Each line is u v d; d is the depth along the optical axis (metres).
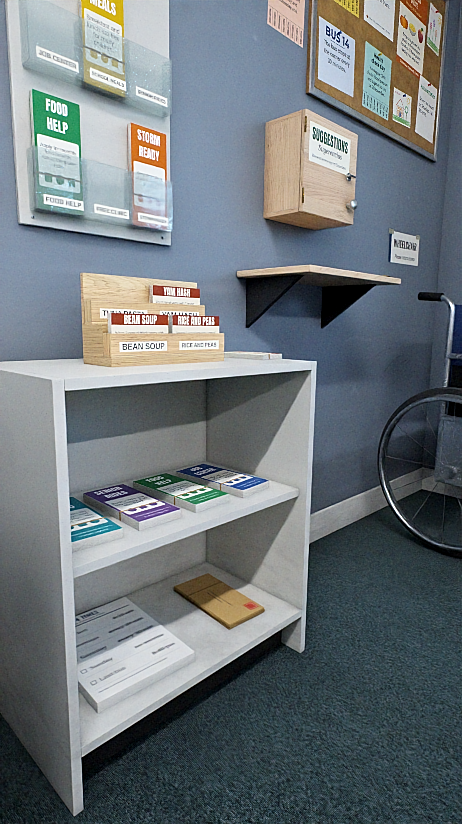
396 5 1.807
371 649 1.267
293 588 1.239
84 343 0.963
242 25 1.337
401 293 2.138
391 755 0.954
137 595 1.280
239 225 1.426
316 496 1.887
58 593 0.768
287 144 1.399
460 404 1.761
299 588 1.225
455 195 2.267
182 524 0.967
